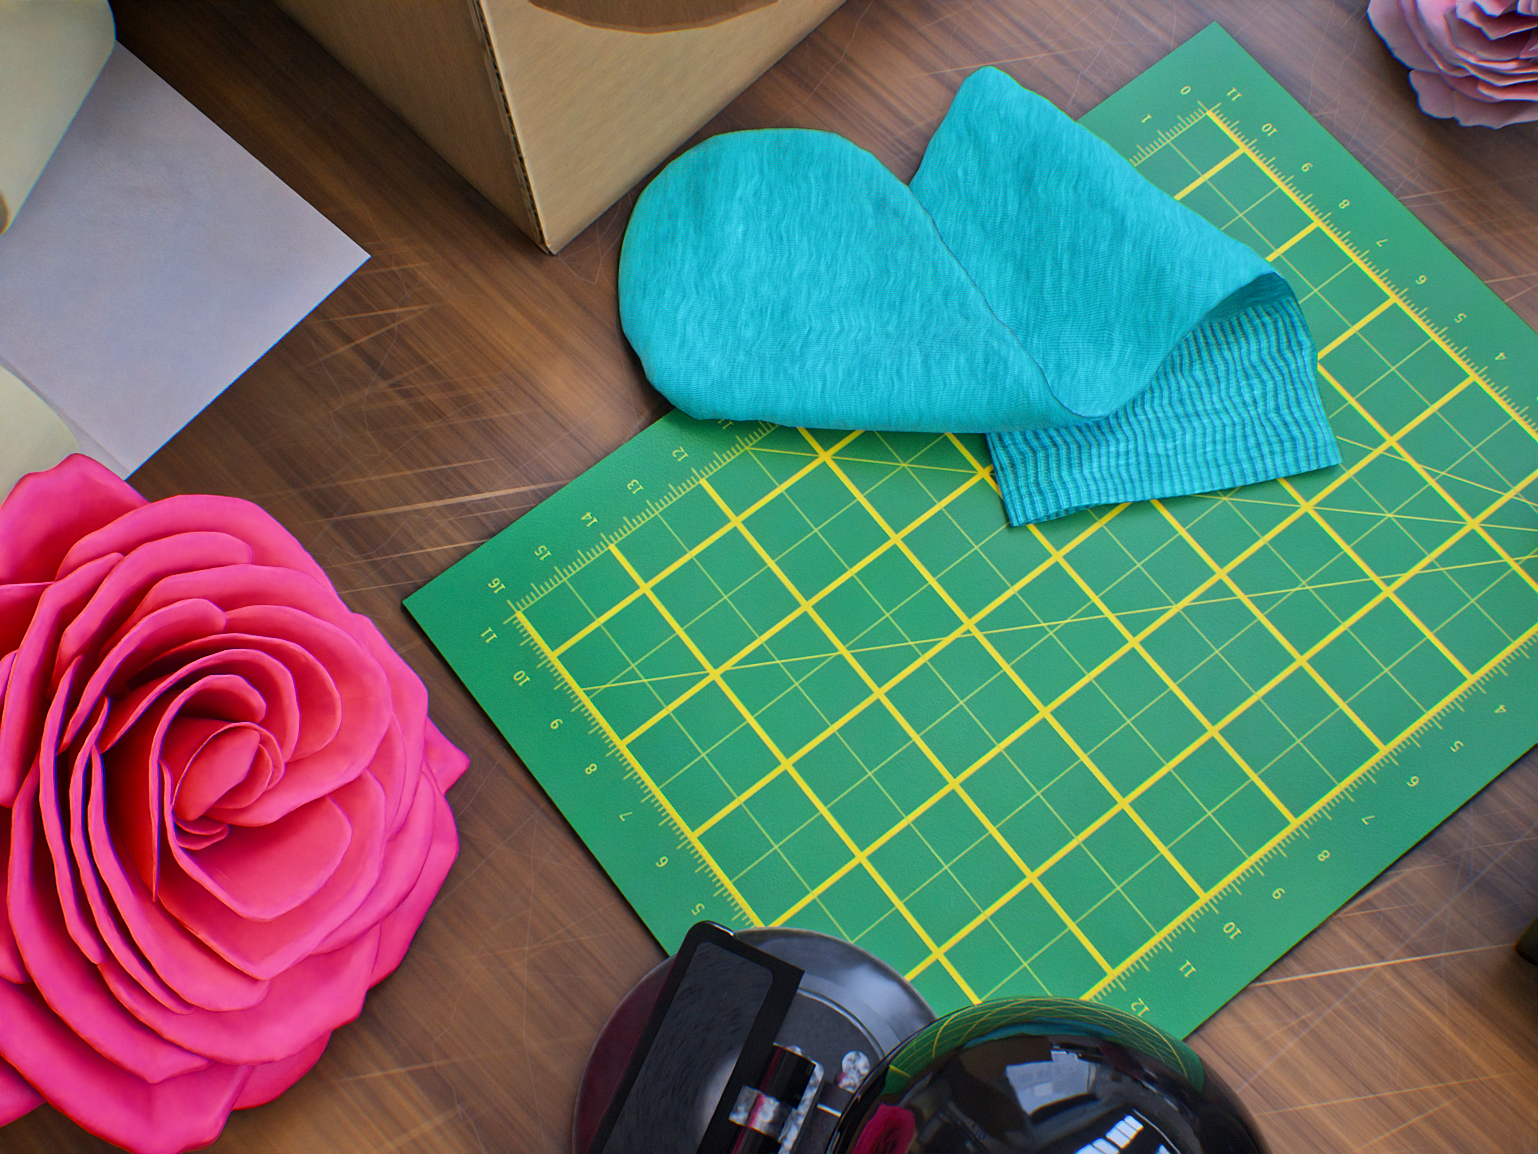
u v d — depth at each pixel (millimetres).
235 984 359
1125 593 426
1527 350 444
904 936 402
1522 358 444
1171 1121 301
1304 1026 397
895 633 424
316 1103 394
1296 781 412
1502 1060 394
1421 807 409
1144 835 408
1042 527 432
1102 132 465
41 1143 393
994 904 404
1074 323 440
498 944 404
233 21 481
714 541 432
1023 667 421
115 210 463
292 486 440
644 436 440
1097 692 419
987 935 401
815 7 469
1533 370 443
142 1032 356
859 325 441
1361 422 439
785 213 457
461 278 457
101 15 427
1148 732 416
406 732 389
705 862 407
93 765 334
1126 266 436
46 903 345
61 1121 394
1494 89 445
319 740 368
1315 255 453
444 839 405
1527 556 428
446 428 444
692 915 404
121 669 364
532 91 399
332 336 452
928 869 406
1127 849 407
